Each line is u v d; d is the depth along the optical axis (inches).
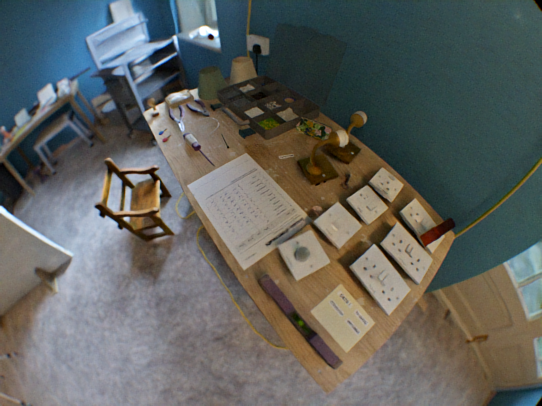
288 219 20.09
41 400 19.40
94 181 66.22
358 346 13.50
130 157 71.24
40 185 68.82
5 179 49.40
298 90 34.07
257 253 18.44
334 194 21.45
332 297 15.98
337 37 20.72
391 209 20.15
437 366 28.98
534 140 5.53
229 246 18.89
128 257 50.44
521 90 4.90
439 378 26.66
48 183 68.77
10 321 32.95
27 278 38.70
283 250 16.97
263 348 38.61
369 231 18.99
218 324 41.74
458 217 18.56
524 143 6.93
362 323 14.49
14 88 38.52
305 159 22.14
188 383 33.95
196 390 33.09
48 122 64.56
